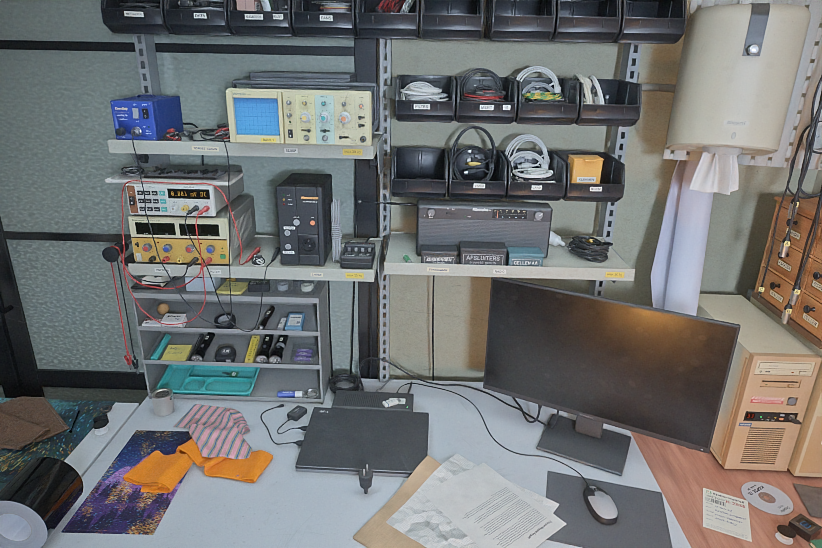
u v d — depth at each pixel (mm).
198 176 1477
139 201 1453
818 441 1520
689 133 1356
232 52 1657
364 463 1534
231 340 1879
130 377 2063
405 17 1360
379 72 1712
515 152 1650
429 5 1519
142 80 1625
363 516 1392
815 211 1492
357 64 1657
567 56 1680
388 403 1753
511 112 1430
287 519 1379
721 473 1584
